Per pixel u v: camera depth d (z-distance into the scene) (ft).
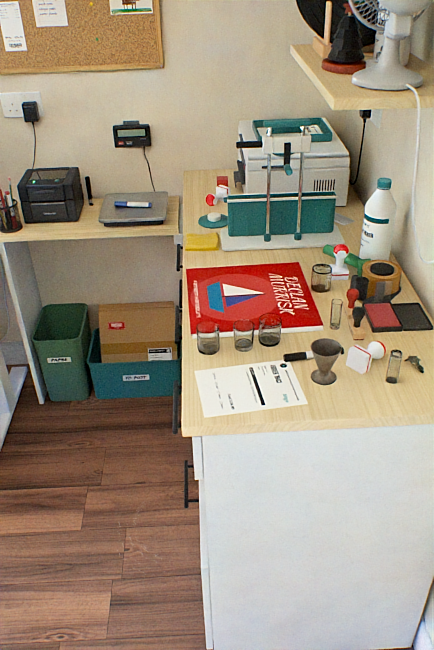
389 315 4.722
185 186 7.144
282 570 4.757
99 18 6.588
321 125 6.884
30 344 7.955
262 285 5.198
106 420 8.160
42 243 8.144
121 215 6.982
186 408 3.965
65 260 8.307
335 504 4.324
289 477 4.137
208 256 5.690
